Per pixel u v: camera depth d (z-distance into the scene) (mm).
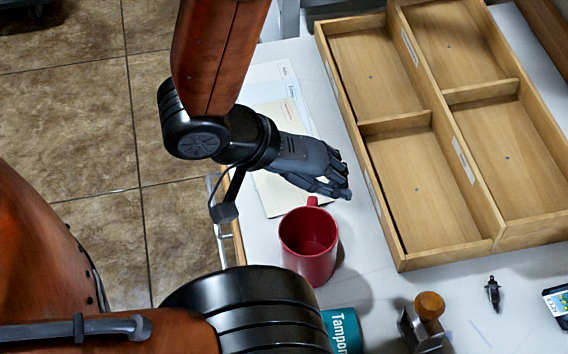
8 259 488
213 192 674
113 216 2090
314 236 968
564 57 1150
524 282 938
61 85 2436
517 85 1066
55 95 2407
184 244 2022
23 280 492
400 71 1178
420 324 845
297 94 1159
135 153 2238
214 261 1985
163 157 2225
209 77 578
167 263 1985
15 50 2551
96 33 2598
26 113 2358
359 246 978
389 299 927
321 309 921
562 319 891
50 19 2652
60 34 2599
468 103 1073
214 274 340
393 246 945
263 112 1134
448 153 1041
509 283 937
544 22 1193
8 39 2588
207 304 330
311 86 1173
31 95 2409
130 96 2398
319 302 927
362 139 1088
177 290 344
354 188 1040
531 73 1176
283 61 1210
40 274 512
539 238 949
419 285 939
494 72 1112
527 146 1018
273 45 1238
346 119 1098
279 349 315
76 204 2121
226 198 691
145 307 1903
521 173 988
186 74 575
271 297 334
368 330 901
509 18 1262
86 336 301
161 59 2504
